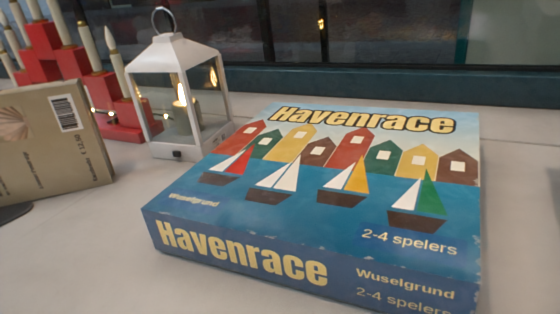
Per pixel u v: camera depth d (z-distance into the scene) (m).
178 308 0.316
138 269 0.363
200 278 0.344
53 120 0.466
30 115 0.456
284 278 0.313
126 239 0.407
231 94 0.830
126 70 0.514
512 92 0.594
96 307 0.326
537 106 0.588
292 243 0.287
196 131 0.520
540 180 0.422
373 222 0.297
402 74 0.658
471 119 0.447
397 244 0.272
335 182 0.356
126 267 0.368
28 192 0.495
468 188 0.324
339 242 0.281
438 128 0.435
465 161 0.364
